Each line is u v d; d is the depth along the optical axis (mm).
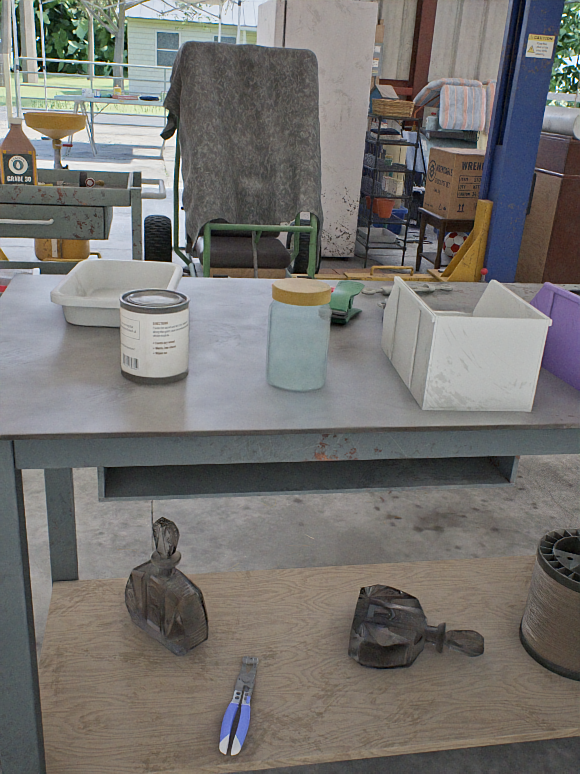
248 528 2170
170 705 1266
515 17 4148
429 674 1371
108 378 953
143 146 12755
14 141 2297
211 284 1412
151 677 1322
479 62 8516
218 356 1053
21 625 936
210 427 840
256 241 3618
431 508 2337
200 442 887
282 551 2075
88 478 2375
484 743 1248
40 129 4244
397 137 5265
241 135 3685
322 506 2308
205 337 1126
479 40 8436
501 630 1496
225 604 1517
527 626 1443
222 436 889
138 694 1284
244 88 3737
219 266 4005
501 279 4459
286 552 2071
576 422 918
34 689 989
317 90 3791
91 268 1317
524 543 2188
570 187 4347
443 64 8442
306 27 4831
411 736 1238
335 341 1147
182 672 1337
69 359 1006
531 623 1427
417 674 1369
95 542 2058
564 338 1043
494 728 1264
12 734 999
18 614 929
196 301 1300
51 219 2340
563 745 1514
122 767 1148
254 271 3663
